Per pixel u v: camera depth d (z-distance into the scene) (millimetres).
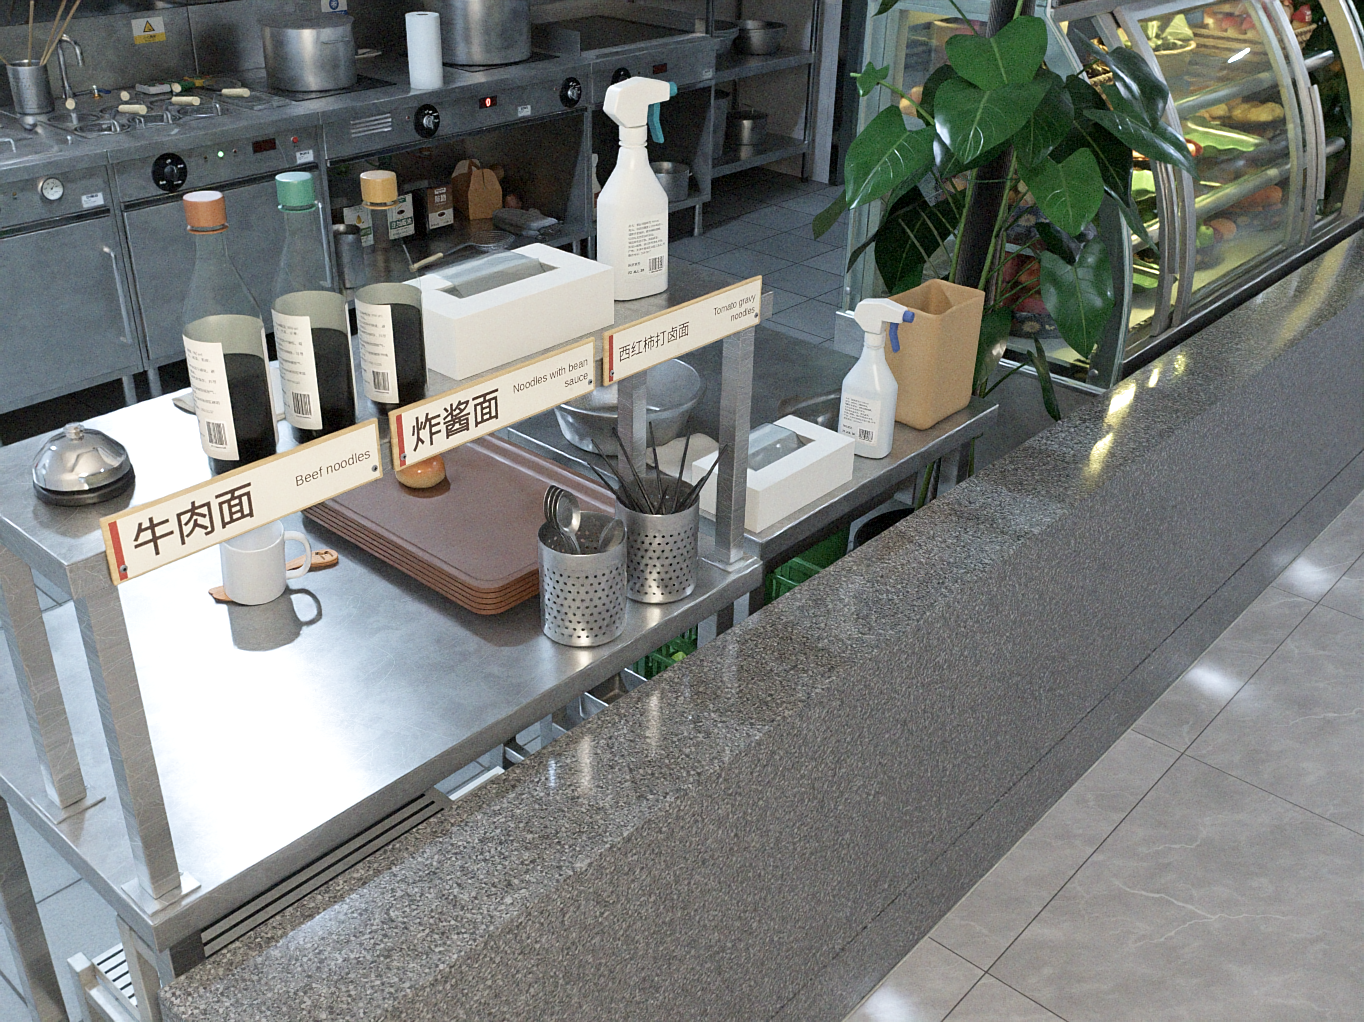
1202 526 2775
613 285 1577
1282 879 2496
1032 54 2161
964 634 2021
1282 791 2714
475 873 1434
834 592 1940
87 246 3787
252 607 1774
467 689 1627
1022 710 2332
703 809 1603
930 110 2520
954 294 2333
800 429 2125
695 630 2732
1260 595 3357
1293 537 3425
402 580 1840
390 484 2006
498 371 1468
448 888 1414
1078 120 2362
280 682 1631
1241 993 2260
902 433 2284
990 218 2470
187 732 1544
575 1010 1539
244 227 4138
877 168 2309
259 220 4169
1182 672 3057
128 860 1363
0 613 1318
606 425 2129
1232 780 2741
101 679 1186
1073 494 2221
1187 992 2259
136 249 3899
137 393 4284
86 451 1179
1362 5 3822
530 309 1488
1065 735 2572
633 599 1808
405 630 1734
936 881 2301
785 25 6274
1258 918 2410
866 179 2306
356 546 1917
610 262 1649
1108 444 2390
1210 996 2253
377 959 1328
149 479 1232
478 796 1541
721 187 6536
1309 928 2391
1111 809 2656
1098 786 2715
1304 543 3544
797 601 1917
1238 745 2841
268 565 1746
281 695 1609
